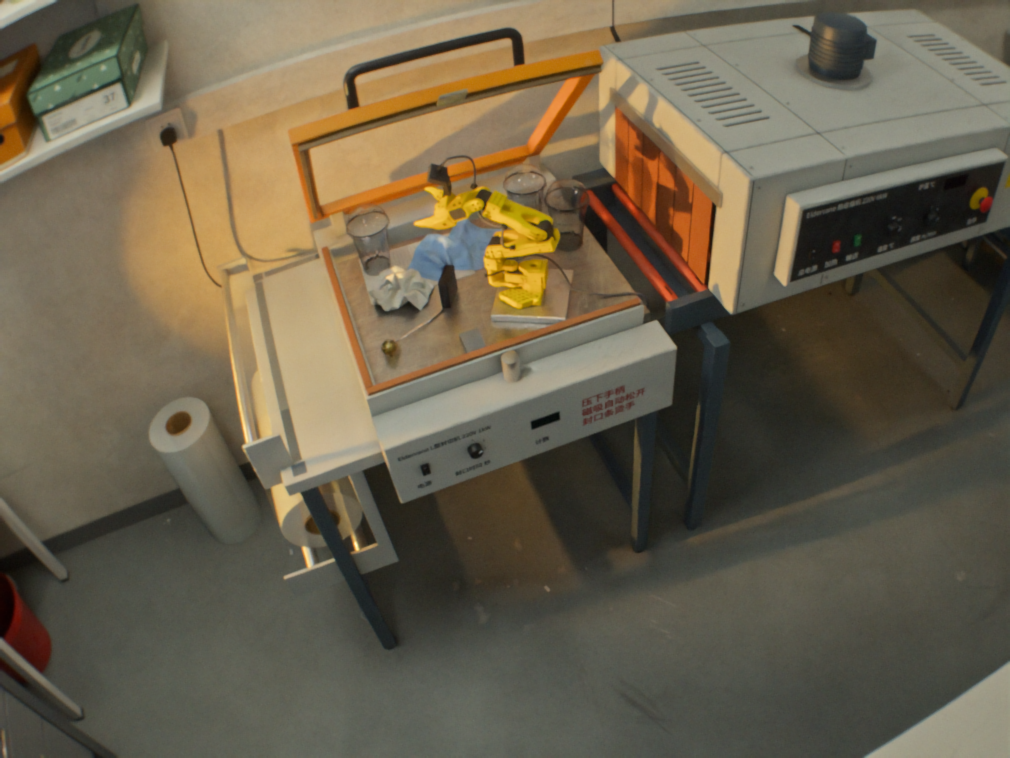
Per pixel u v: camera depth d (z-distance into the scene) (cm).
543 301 168.0
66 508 208.1
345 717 190.6
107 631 201.3
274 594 213.0
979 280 299.4
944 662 198.7
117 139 142.9
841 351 272.8
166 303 181.9
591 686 198.1
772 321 282.0
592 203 194.0
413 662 201.5
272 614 208.9
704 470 206.2
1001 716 110.4
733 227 152.3
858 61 164.3
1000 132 161.2
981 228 185.1
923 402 258.0
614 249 239.7
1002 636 202.4
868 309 286.7
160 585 212.8
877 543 223.9
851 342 275.7
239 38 145.1
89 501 211.3
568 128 201.7
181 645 200.7
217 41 142.9
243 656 200.0
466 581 217.5
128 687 190.5
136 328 182.0
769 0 191.7
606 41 186.9
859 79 167.5
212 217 172.6
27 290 157.0
